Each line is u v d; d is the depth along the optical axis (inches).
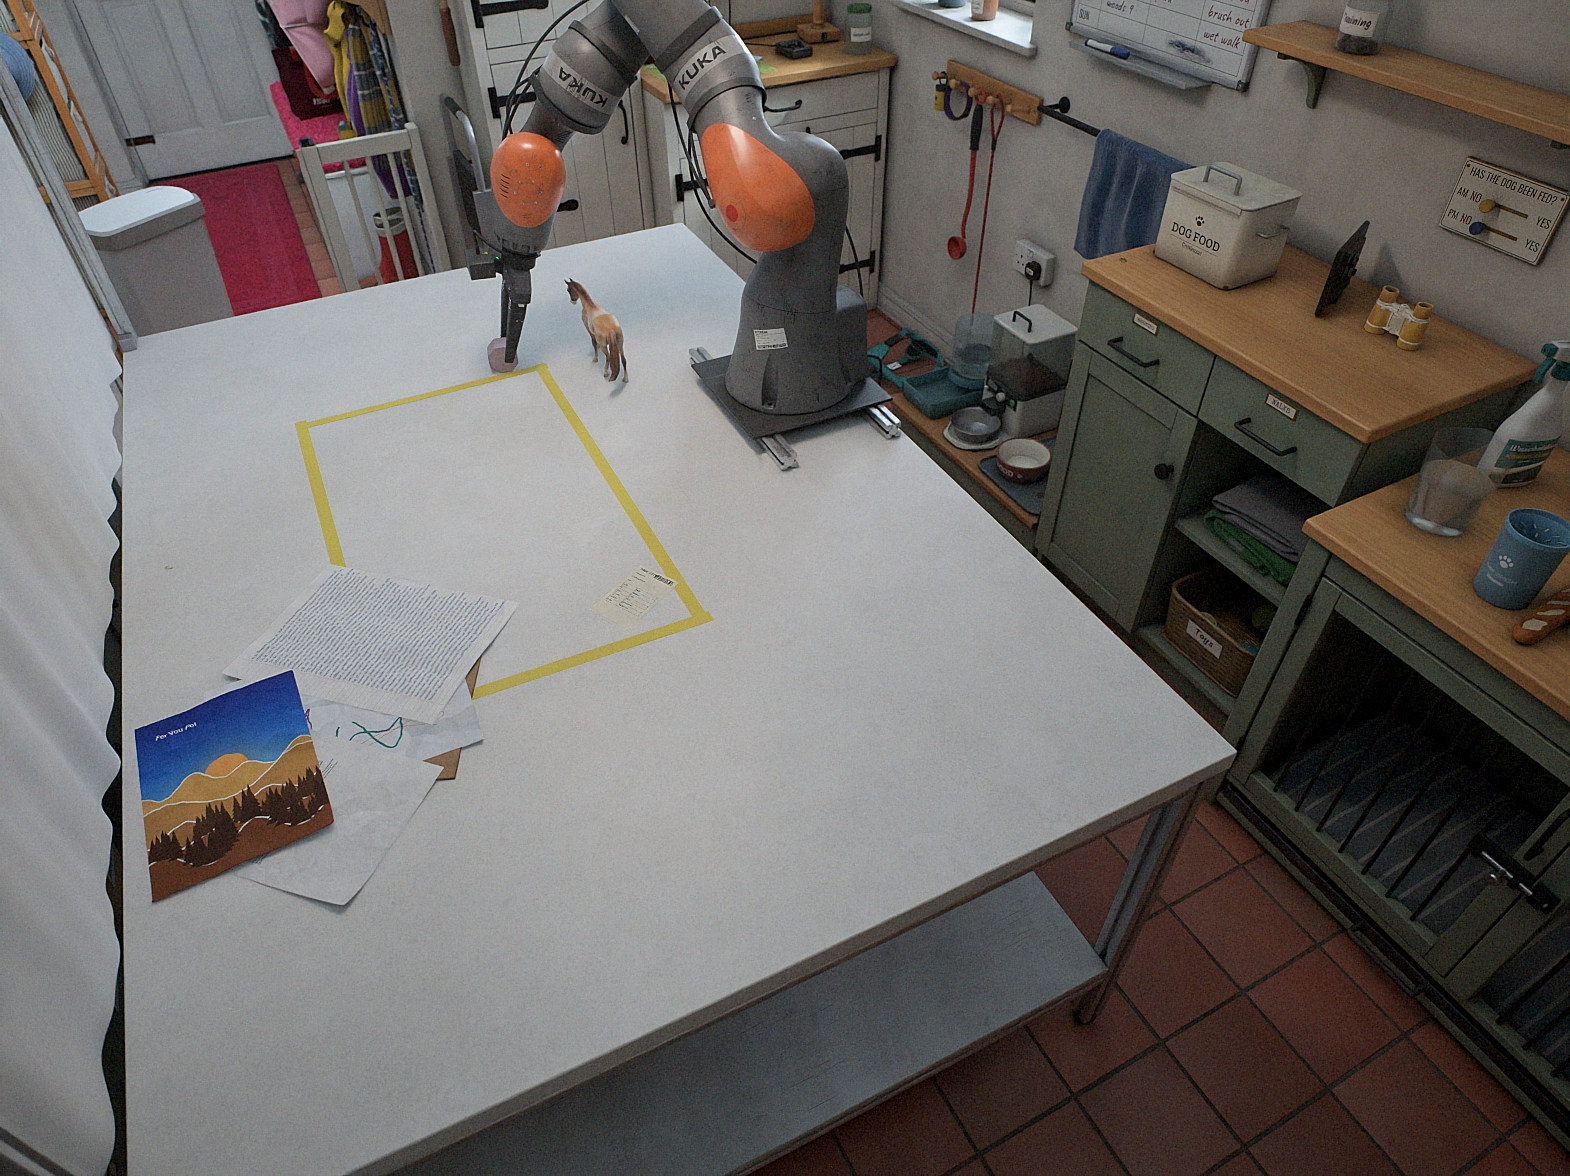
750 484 67.07
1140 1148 64.96
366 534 63.72
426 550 62.46
